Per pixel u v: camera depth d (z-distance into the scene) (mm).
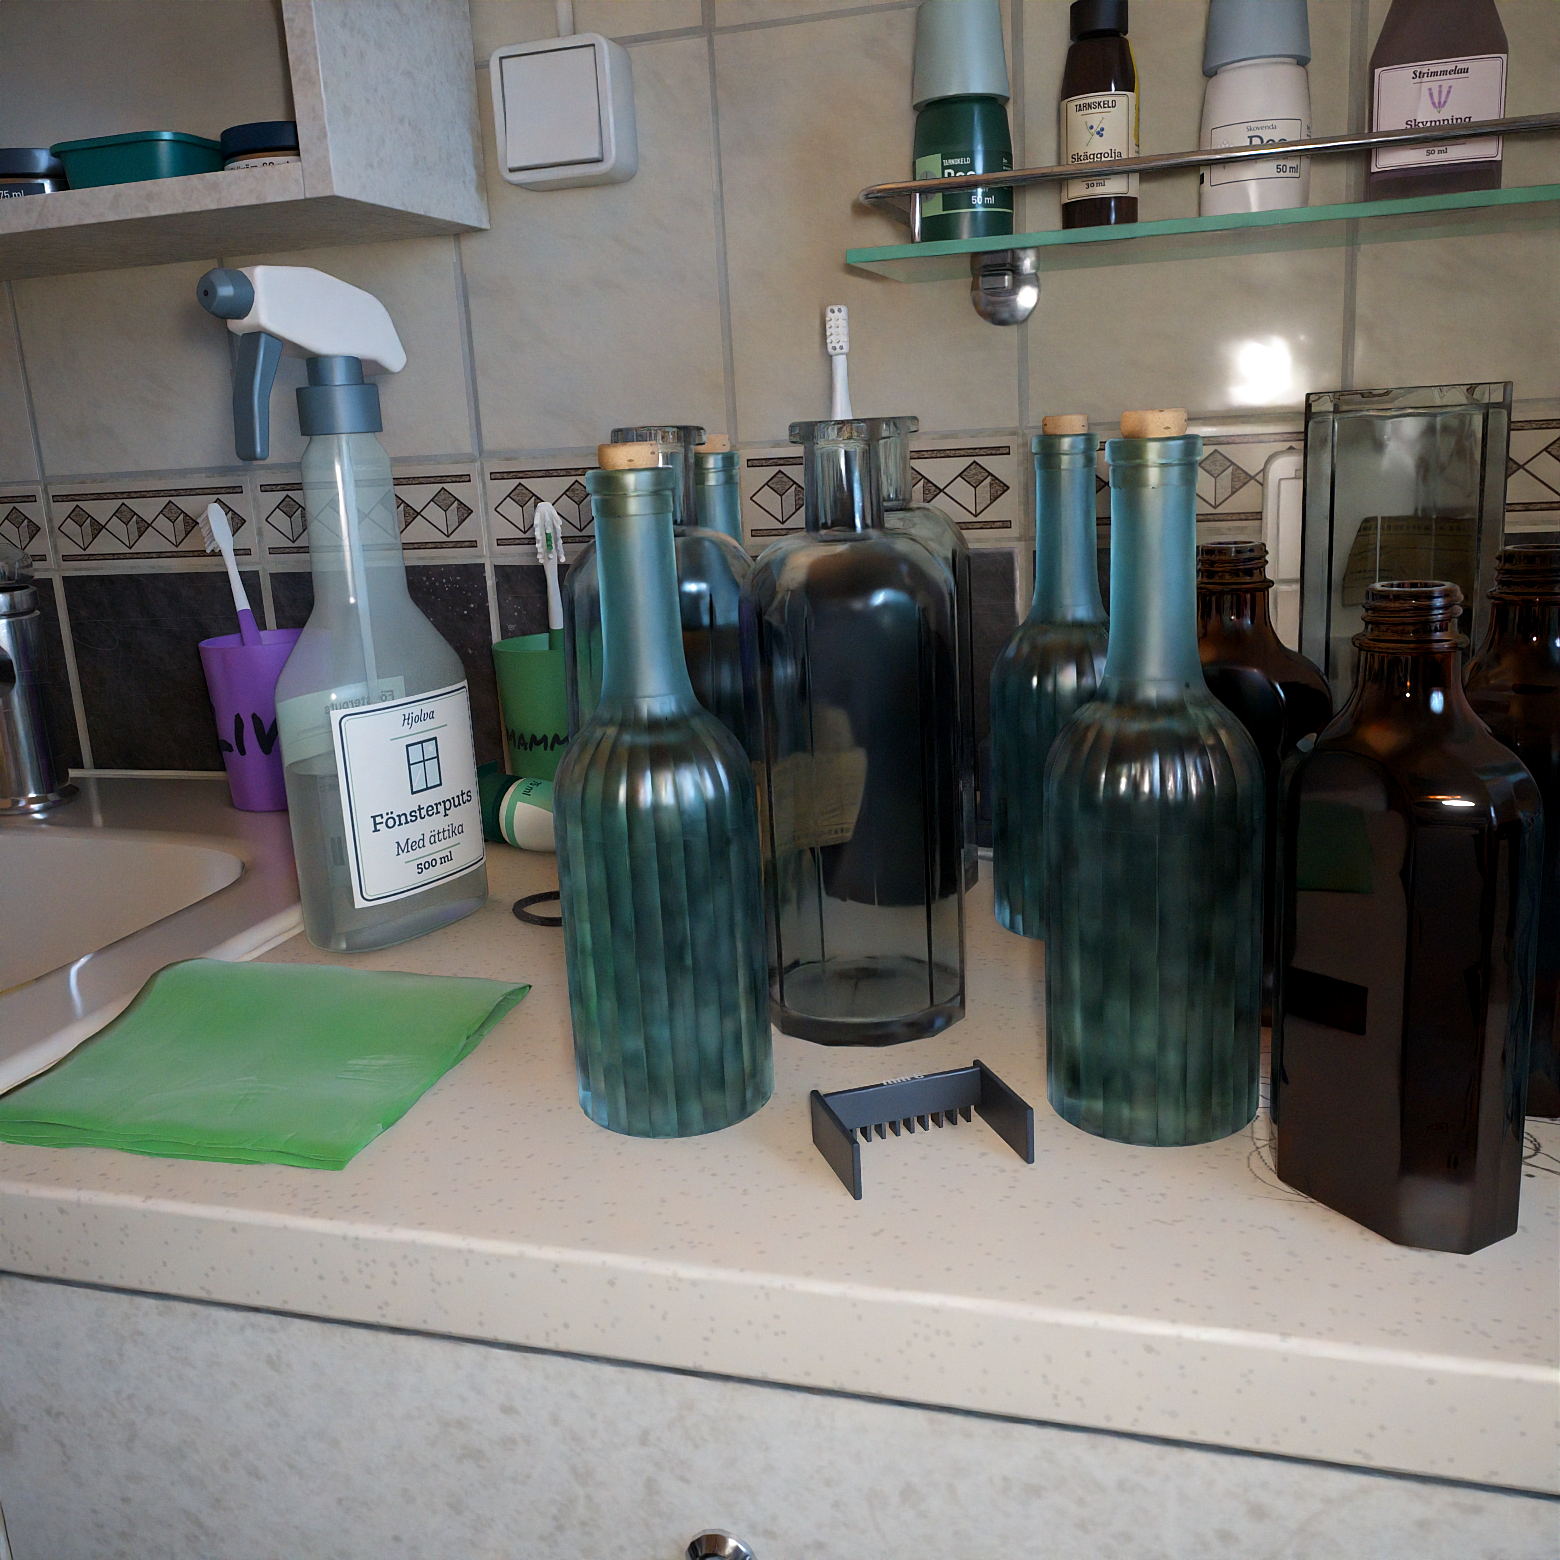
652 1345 370
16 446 923
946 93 637
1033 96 705
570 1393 404
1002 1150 410
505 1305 380
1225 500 723
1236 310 701
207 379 873
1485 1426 312
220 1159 430
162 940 621
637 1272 366
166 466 895
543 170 751
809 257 754
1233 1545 356
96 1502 471
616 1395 400
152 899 798
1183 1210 374
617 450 400
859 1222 378
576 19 759
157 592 919
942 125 641
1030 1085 449
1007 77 649
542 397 814
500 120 752
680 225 769
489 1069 482
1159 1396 332
